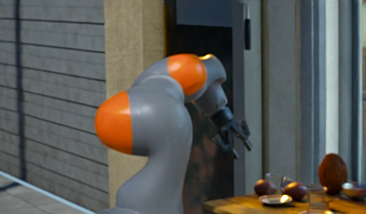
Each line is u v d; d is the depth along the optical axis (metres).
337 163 3.279
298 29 4.139
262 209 3.121
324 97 4.014
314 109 4.034
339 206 3.135
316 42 3.987
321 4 3.959
